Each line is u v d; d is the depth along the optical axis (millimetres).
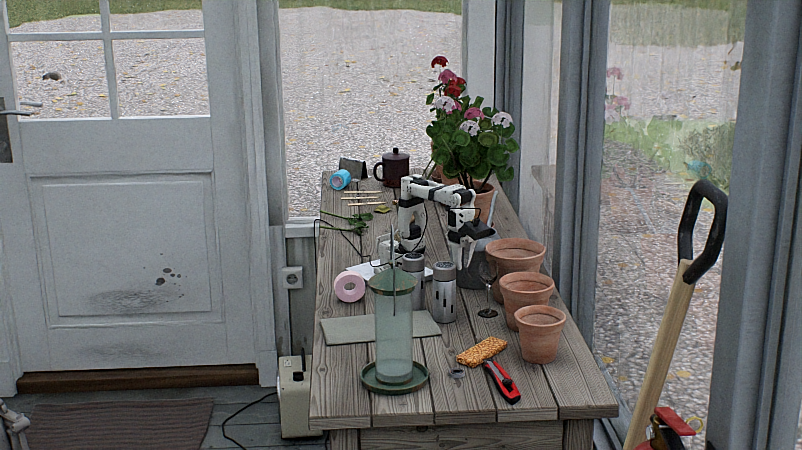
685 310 1502
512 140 2625
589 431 1845
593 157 2306
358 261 2491
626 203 5613
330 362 1963
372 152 6753
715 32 10778
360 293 2241
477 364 1940
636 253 4851
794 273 1246
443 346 2026
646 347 3865
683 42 10694
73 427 3328
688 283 1485
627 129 7310
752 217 1239
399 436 1835
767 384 1294
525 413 1785
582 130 2269
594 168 2315
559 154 2354
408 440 1838
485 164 2619
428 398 1820
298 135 7239
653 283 4484
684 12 12331
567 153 2299
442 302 2116
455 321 2142
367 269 2397
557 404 1799
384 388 1829
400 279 1802
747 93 1243
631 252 4865
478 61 3296
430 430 1835
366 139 7103
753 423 1327
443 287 2104
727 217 1321
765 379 1291
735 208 1293
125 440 3244
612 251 4881
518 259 2156
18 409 3460
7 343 3502
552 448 1863
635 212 5457
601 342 3911
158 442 3232
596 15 2189
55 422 3360
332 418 1763
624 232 5146
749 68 1235
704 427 3291
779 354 1285
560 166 2347
